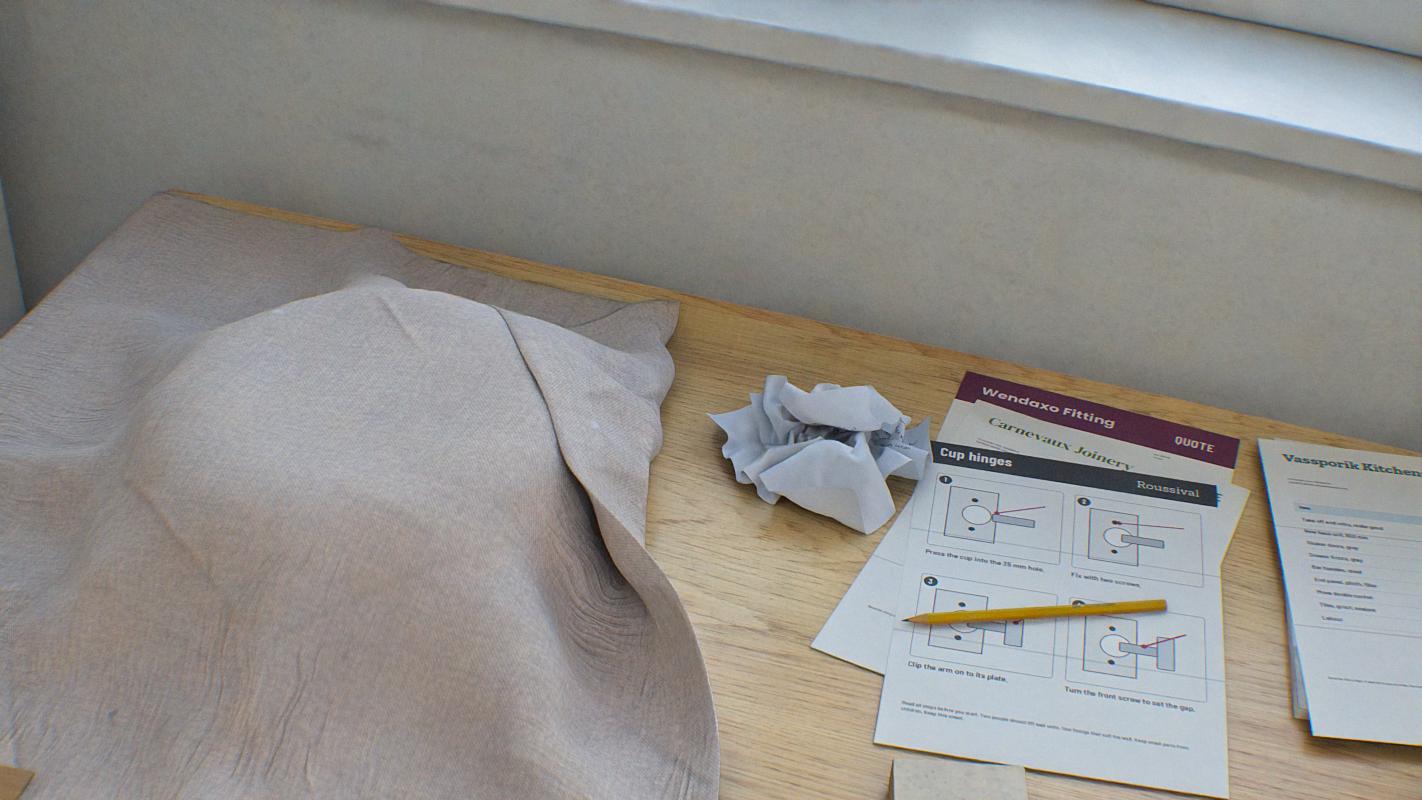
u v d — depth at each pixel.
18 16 1.505
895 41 1.255
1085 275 1.342
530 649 1.001
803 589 1.129
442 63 1.406
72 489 1.122
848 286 1.412
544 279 1.404
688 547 1.156
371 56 1.422
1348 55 1.293
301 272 1.392
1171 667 1.083
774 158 1.366
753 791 0.991
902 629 1.100
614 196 1.430
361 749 0.983
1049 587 1.138
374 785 0.973
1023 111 1.281
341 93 1.451
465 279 1.396
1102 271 1.336
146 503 1.037
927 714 1.043
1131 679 1.073
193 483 1.025
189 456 1.041
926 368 1.332
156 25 1.467
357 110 1.456
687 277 1.453
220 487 1.020
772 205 1.391
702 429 1.258
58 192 1.609
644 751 1.010
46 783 0.951
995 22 1.293
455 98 1.421
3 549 1.114
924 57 1.243
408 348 1.140
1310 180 1.241
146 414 1.087
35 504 1.136
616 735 1.018
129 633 1.019
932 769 0.982
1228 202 1.271
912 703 1.049
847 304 1.422
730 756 1.012
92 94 1.530
